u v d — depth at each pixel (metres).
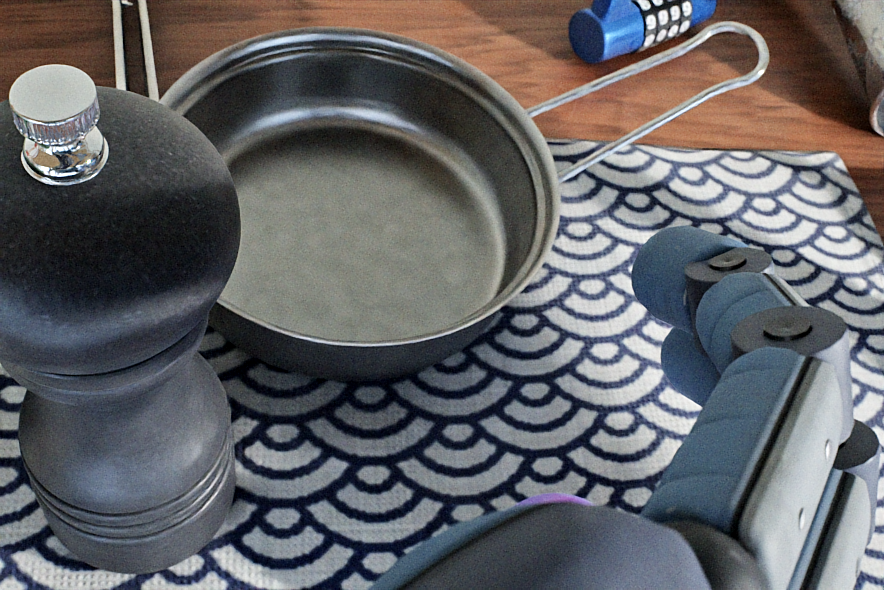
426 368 0.282
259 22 0.362
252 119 0.320
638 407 0.286
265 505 0.250
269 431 0.262
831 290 0.325
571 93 0.307
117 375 0.160
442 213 0.317
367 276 0.297
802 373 0.096
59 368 0.145
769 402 0.092
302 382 0.273
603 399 0.286
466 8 0.387
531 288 0.306
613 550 0.069
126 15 0.353
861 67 0.378
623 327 0.303
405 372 0.273
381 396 0.275
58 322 0.138
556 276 0.310
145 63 0.327
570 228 0.323
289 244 0.300
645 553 0.070
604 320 0.303
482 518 0.074
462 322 0.260
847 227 0.344
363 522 0.252
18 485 0.242
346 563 0.245
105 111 0.152
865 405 0.299
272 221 0.304
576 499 0.232
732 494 0.080
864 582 0.264
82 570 0.232
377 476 0.260
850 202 0.352
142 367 0.162
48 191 0.140
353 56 0.315
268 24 0.362
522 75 0.368
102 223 0.140
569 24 0.373
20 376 0.164
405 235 0.309
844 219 0.346
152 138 0.151
